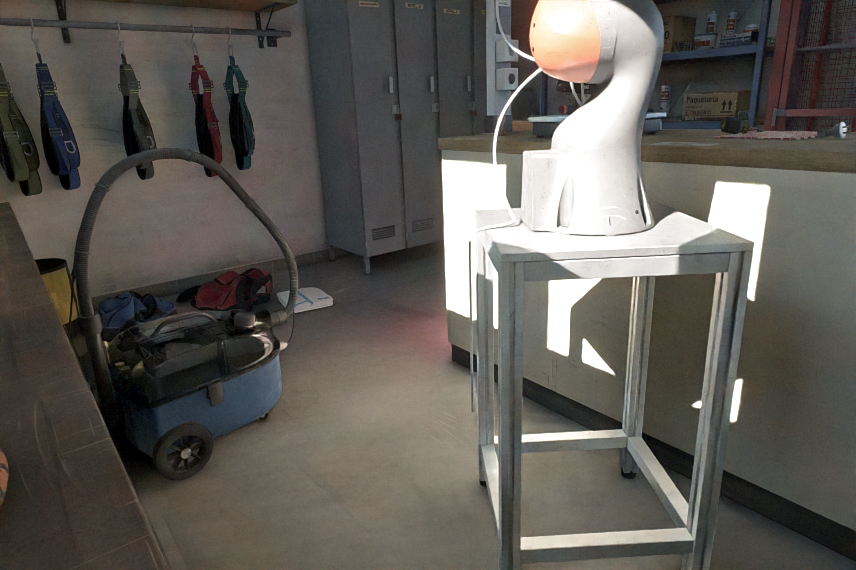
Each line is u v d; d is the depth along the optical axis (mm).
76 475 462
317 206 3808
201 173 3299
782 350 1270
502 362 1020
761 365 1315
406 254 4017
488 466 1420
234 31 3042
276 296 3223
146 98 3040
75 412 561
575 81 1057
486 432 1509
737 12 3117
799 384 1257
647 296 1400
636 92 1022
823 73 2931
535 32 1026
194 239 3355
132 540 389
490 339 1419
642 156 1435
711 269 982
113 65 2915
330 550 1356
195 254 3378
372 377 2213
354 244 3594
